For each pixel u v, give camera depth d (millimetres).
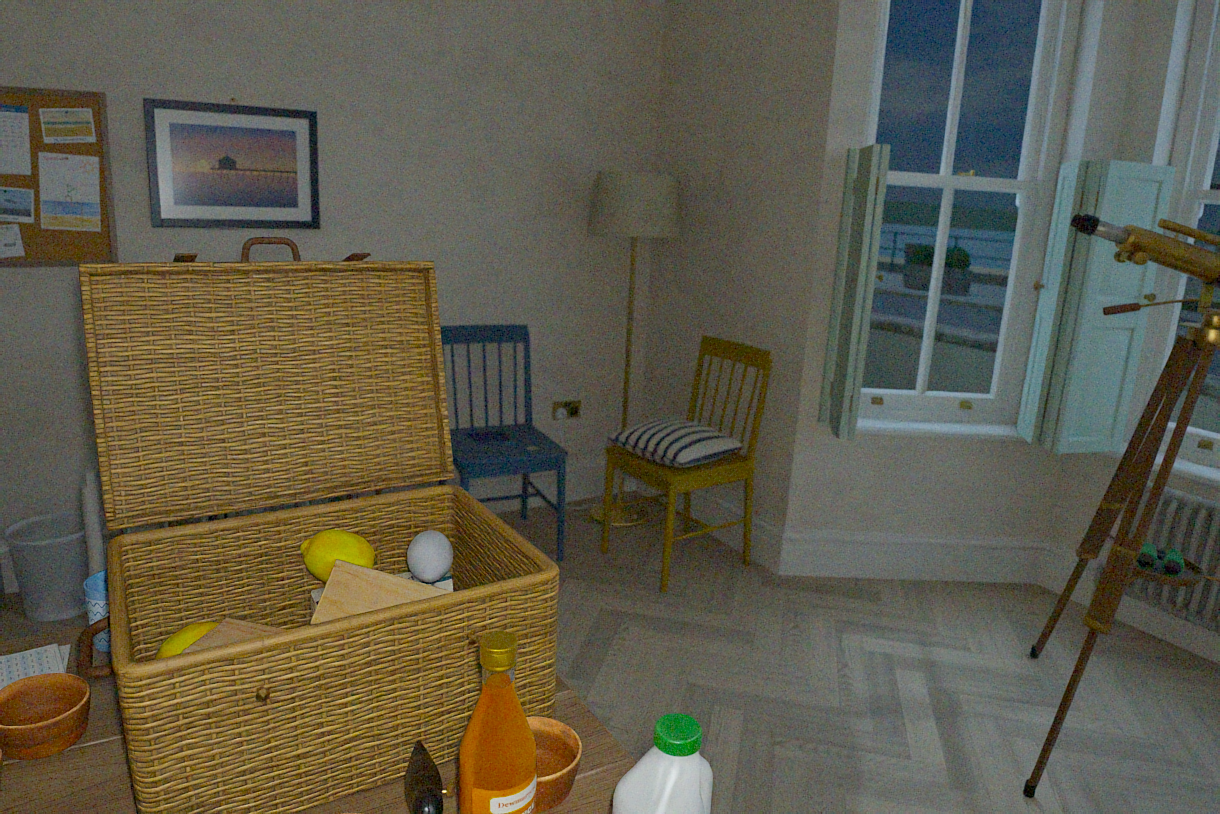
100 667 758
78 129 2410
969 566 3064
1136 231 1782
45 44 2321
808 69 2730
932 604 2881
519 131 3198
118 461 962
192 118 2574
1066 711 1880
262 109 2669
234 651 717
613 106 3392
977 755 2051
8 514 2563
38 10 2290
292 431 1078
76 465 2641
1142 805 1869
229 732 732
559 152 3312
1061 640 2652
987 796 1898
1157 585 2648
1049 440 2678
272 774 766
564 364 3570
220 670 714
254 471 1050
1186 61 2571
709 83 3196
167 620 978
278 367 1069
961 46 2798
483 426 3281
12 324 2450
